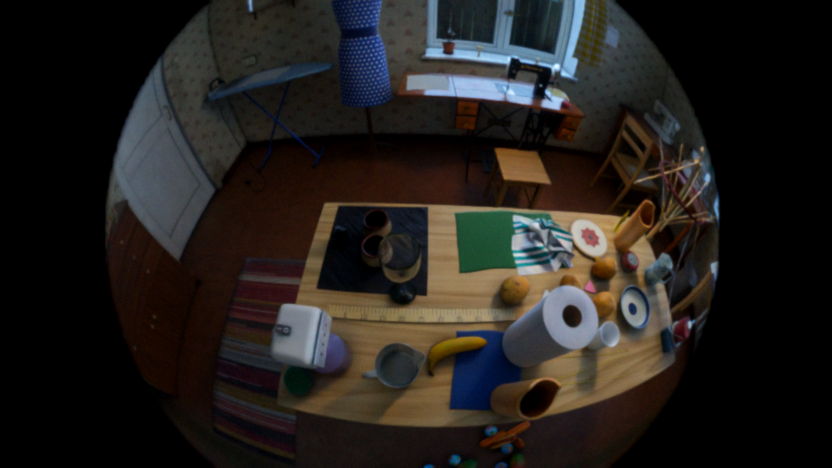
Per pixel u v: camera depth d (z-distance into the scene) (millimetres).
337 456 927
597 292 646
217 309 1373
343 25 1231
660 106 1308
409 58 1742
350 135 2366
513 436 939
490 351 571
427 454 951
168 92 1095
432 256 734
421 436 1012
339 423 1041
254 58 1613
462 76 1625
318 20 1437
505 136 2296
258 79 1531
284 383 490
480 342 555
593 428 909
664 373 962
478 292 666
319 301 651
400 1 1345
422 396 513
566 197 1953
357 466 900
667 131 1303
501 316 619
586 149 2274
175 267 1197
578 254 728
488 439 957
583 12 1095
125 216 715
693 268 1149
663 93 1389
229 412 978
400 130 2327
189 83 1310
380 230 713
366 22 1220
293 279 1523
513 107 2029
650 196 1524
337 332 603
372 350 578
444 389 521
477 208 841
